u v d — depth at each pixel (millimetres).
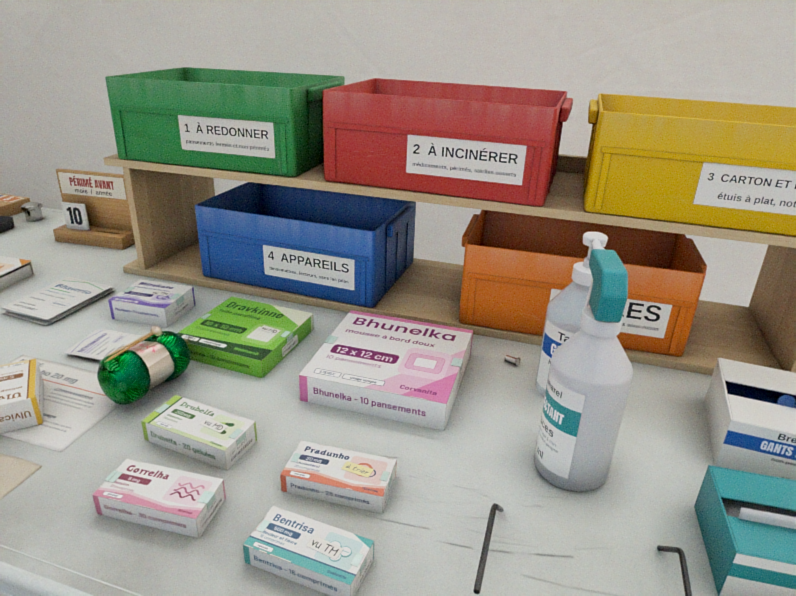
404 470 578
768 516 461
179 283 954
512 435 632
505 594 456
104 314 851
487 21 983
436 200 767
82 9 1209
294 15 1083
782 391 616
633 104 828
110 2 1183
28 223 1194
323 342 798
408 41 1038
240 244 900
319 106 862
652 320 754
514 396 697
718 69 936
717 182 659
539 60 991
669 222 692
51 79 1303
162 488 516
